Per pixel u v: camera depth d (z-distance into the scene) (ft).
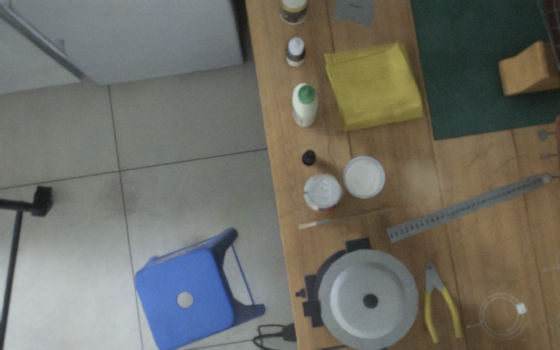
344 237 3.638
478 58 3.716
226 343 6.359
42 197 6.270
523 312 3.582
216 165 6.517
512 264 3.623
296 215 3.650
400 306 3.108
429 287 3.594
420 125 3.695
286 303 6.392
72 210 6.479
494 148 3.682
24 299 6.401
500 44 3.723
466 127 3.680
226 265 6.427
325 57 3.729
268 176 6.506
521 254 3.628
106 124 6.557
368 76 3.701
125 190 6.497
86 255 6.439
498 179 3.666
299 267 3.624
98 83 6.330
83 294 6.404
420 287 3.612
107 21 4.759
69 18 4.594
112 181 6.501
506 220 3.645
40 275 6.422
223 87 6.589
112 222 6.468
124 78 6.294
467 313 3.599
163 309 4.932
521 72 3.563
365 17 3.748
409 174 3.670
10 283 5.720
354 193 3.541
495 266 3.622
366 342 3.118
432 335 3.551
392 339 3.119
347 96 3.691
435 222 3.639
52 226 6.465
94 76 6.078
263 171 6.511
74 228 6.463
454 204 3.648
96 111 6.570
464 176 3.668
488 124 3.681
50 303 6.397
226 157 6.525
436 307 3.602
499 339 3.586
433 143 3.685
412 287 3.141
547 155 3.385
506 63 3.639
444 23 3.735
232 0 5.297
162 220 6.469
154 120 6.560
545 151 3.680
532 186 3.656
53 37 4.915
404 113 3.636
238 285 6.409
